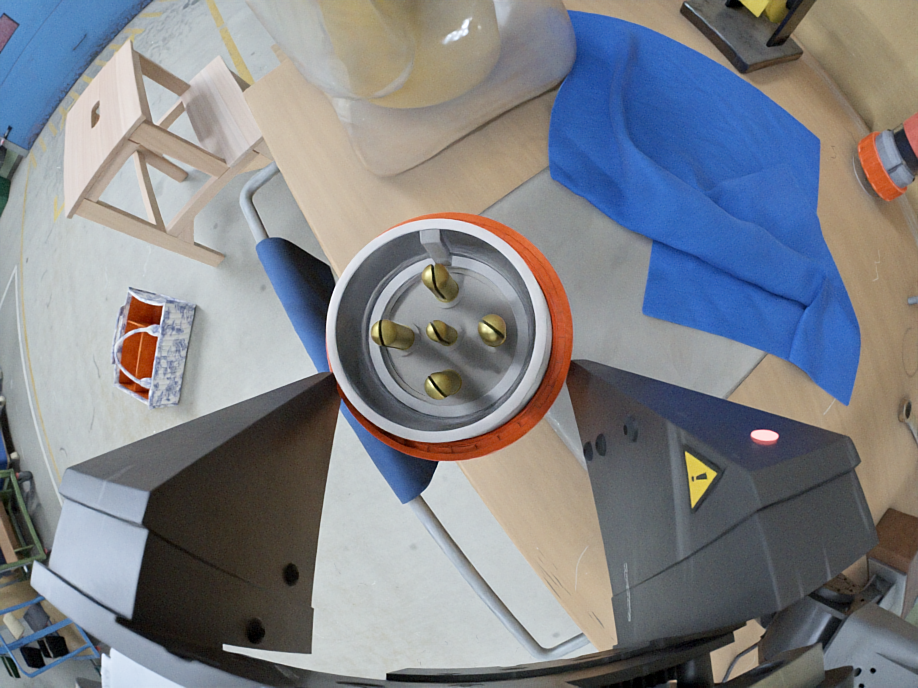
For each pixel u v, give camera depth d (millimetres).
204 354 1213
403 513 1114
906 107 179
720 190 261
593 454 103
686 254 276
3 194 1532
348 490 1133
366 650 1079
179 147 724
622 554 78
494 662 1042
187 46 1410
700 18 277
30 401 1336
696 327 271
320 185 309
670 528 57
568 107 294
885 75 184
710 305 271
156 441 56
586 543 268
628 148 257
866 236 261
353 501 1129
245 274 1222
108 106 576
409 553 1102
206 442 58
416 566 1096
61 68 1336
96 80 609
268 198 1240
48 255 1397
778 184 271
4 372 1411
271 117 322
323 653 1087
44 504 1278
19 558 848
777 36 240
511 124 300
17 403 1361
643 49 295
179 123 1336
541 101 300
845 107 271
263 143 937
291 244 349
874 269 258
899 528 188
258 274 1217
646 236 275
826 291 242
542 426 279
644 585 65
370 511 1123
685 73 290
